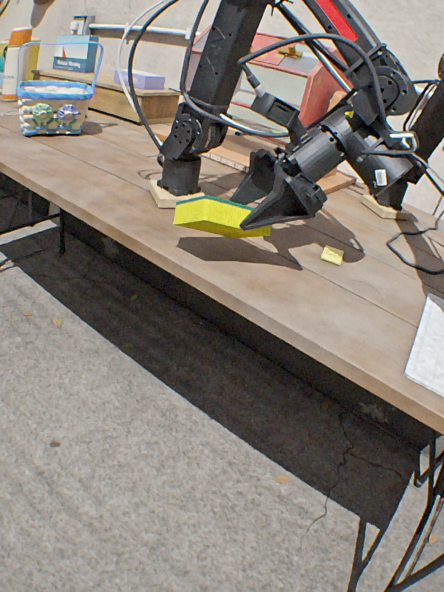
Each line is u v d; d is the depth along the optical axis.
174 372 1.382
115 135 0.968
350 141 0.462
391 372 0.420
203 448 1.154
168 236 0.574
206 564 0.867
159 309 1.646
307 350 0.450
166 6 0.482
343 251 0.631
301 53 0.729
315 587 0.842
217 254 0.557
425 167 0.738
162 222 0.607
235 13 0.471
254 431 1.239
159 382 1.332
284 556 0.912
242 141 1.055
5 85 1.161
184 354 1.462
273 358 1.526
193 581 0.825
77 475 1.000
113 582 0.780
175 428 1.194
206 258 0.543
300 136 0.476
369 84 0.413
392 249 0.685
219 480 1.076
